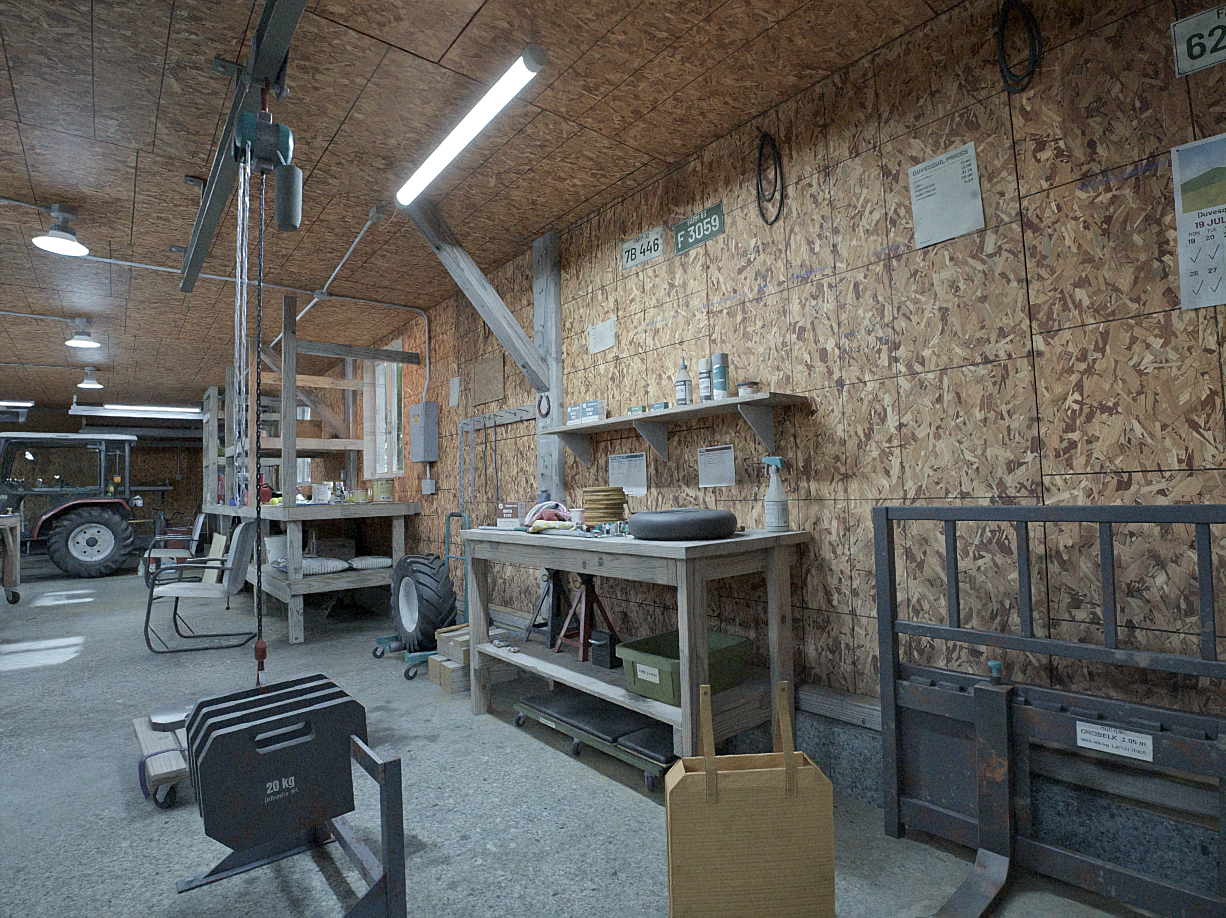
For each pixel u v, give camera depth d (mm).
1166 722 1312
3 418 8527
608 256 3210
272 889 1591
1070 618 1644
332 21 1875
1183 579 1457
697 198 2730
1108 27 1567
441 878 1642
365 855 1522
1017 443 1753
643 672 2106
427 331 4947
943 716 1692
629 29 1971
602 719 2517
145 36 1873
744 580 2512
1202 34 1413
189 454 14658
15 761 2369
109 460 13623
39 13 1734
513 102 2338
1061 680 1656
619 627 3113
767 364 2435
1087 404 1621
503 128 2509
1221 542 1402
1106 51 1573
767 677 2279
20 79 2011
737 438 2548
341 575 4639
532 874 1655
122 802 2055
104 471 8606
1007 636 1547
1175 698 1462
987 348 1817
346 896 1565
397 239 3581
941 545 1916
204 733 1391
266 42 1647
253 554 6110
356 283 4294
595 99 2338
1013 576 1756
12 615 5593
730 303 2582
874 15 1921
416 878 1643
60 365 6347
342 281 4241
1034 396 1720
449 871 1674
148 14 1784
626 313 3095
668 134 2594
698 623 1878
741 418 2533
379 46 1998
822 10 1900
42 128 2301
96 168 2622
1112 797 1481
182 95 2178
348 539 5761
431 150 2650
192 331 5310
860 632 2121
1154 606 1501
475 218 3344
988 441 1814
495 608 3956
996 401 1797
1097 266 1601
